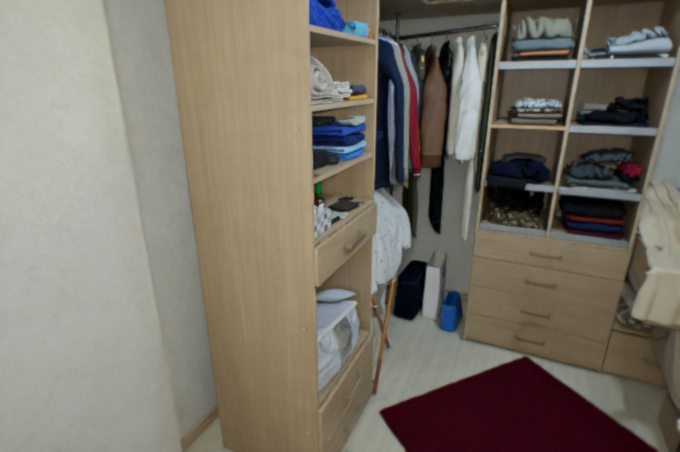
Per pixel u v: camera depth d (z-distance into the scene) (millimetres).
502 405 2295
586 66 2115
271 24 1246
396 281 3631
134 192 1391
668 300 1831
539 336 2641
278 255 1518
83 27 1163
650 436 2108
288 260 1504
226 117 1427
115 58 1440
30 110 1070
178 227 1817
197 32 1372
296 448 1818
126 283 1413
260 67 1308
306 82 1254
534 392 2382
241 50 1319
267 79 1310
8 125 1030
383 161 2189
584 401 2315
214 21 1330
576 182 2275
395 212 2568
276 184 1422
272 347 1685
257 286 1615
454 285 3413
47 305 1180
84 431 1345
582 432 2107
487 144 2439
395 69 2007
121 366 1442
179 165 1773
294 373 1675
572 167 2337
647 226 2236
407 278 3079
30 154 1085
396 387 2458
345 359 1919
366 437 2115
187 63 1430
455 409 2259
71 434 1304
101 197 1285
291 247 1479
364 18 1703
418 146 2360
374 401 2352
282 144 1361
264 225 1503
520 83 2746
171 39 1428
